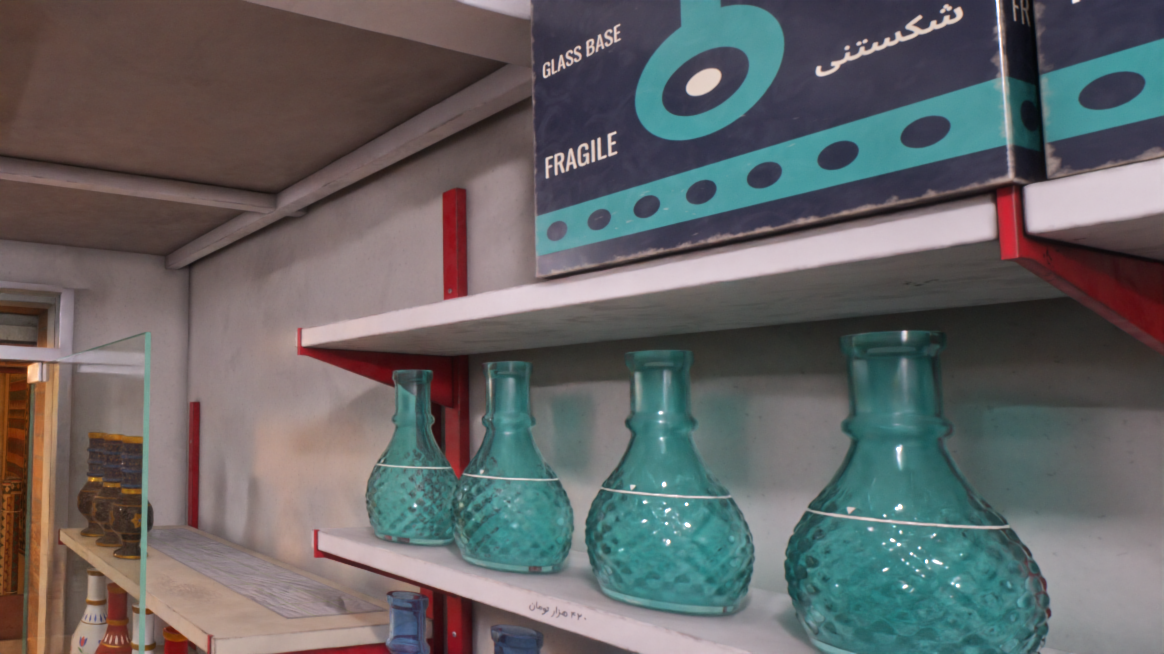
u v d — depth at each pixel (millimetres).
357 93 1105
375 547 931
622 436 906
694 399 827
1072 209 371
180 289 2265
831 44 460
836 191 454
